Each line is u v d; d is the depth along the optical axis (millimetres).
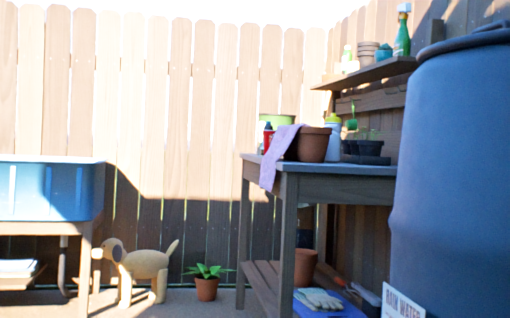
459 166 816
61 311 3005
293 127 2066
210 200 3523
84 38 3383
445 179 835
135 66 3431
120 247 3065
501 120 774
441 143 849
